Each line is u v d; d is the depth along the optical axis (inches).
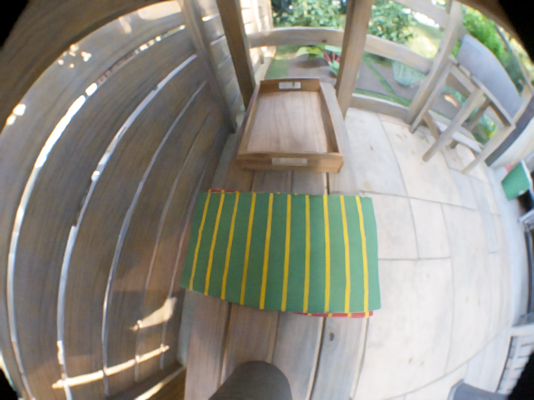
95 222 7.98
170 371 13.36
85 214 7.00
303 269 10.54
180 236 21.15
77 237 6.19
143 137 12.41
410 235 18.28
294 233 11.77
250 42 23.00
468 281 10.59
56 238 4.28
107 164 8.80
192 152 21.73
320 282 9.91
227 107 27.73
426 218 18.42
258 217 12.85
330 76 45.10
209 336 10.04
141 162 12.74
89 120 6.15
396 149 25.37
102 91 6.46
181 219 20.62
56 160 4.02
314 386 7.23
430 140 24.63
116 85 7.58
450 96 36.45
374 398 9.45
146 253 14.06
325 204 12.24
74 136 5.18
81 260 6.36
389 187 22.42
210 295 10.81
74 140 5.26
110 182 9.35
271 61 57.63
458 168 19.65
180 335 18.37
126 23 5.31
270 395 4.98
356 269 9.73
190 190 22.37
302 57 57.38
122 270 10.61
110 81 6.84
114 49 5.74
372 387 10.51
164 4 7.74
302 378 7.67
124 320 9.70
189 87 17.85
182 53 14.26
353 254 10.24
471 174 17.64
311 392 7.24
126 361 8.19
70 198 5.58
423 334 11.29
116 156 9.62
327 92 20.49
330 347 8.37
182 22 11.75
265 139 17.17
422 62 13.84
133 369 8.63
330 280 9.84
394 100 36.07
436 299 12.70
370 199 11.71
